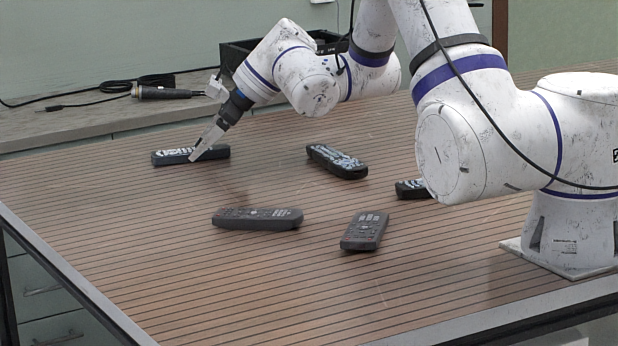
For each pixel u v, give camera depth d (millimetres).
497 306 1847
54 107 2978
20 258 2881
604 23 4716
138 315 1838
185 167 2556
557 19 4929
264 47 2489
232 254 2071
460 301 1866
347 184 2421
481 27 3927
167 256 2069
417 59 1878
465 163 1787
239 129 2834
